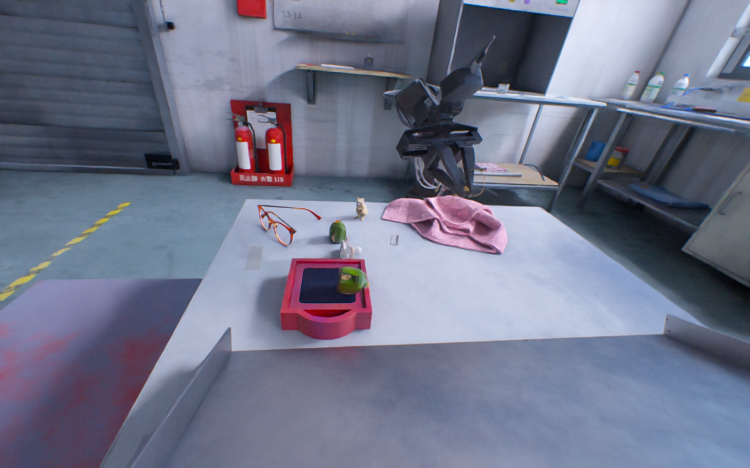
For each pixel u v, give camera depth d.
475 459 0.211
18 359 0.522
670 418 0.258
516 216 0.766
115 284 0.698
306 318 0.372
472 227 0.643
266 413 0.249
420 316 0.435
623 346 0.386
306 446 0.218
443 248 0.603
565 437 0.234
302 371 0.310
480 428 0.240
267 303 0.433
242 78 2.129
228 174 2.438
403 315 0.434
